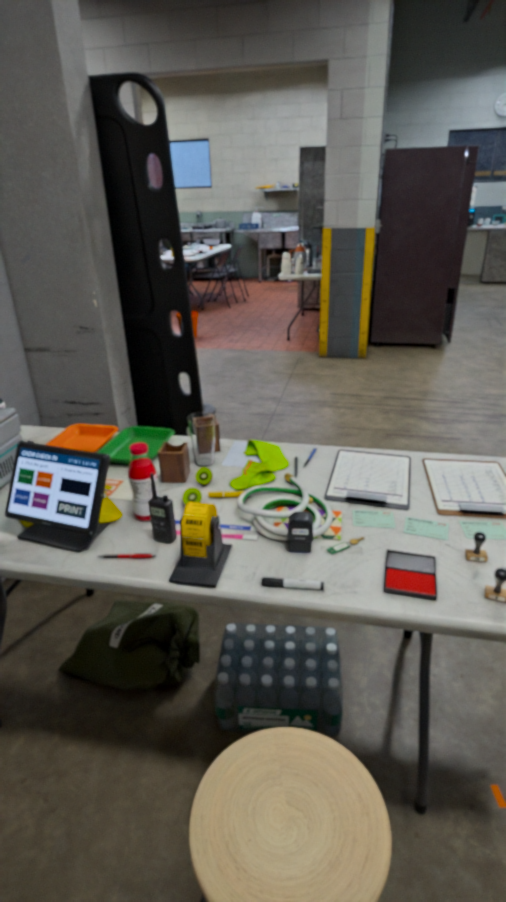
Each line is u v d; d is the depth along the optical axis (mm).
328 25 4027
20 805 1434
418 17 7951
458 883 1247
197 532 1106
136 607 1859
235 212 9725
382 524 1314
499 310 6949
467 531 1279
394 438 3476
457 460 1607
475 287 8572
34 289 2169
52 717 1674
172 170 2085
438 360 5015
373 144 4313
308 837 801
